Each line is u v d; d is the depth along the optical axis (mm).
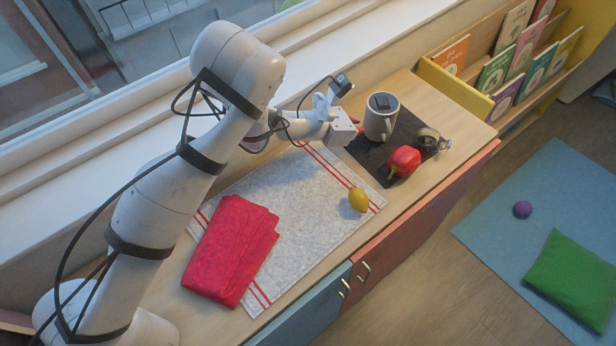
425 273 1589
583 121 2049
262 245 815
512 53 1447
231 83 408
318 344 1442
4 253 670
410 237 1175
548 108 2111
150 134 822
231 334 735
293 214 879
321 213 879
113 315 449
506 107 1551
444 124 1031
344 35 1005
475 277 1573
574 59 1698
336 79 762
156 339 626
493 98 1394
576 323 1451
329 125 824
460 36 1268
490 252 1626
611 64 1930
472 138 1000
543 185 1813
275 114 760
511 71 1556
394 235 932
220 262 783
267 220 863
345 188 916
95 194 736
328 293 886
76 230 749
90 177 760
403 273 1592
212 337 733
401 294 1542
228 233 821
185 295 782
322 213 878
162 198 420
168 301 776
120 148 802
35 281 774
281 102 870
